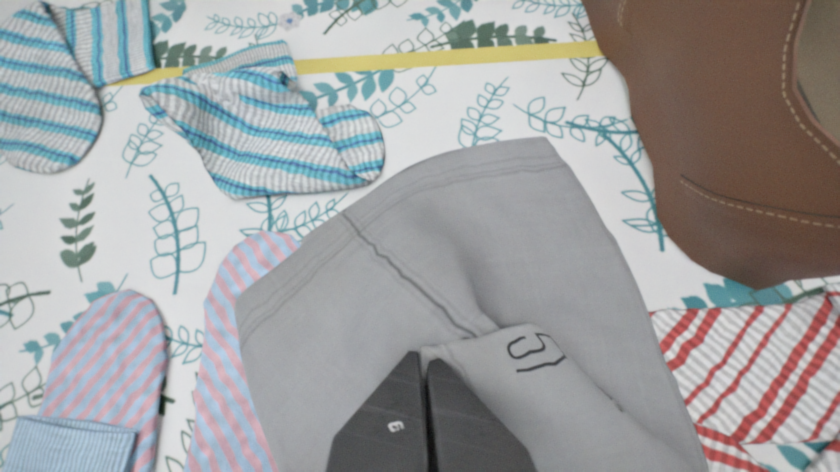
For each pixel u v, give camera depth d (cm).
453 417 11.4
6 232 23.3
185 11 27.5
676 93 17.9
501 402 14.3
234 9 27.1
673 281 19.2
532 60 23.8
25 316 21.5
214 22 26.9
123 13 27.2
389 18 25.7
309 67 25.0
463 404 12.1
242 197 22.0
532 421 14.1
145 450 18.3
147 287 21.5
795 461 16.6
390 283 15.8
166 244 22.1
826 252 13.3
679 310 18.4
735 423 16.8
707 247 18.0
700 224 17.6
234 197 21.9
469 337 14.7
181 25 27.1
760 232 15.0
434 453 11.0
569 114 22.5
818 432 16.4
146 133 24.6
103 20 27.2
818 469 16.1
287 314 17.9
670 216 19.1
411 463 9.5
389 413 11.3
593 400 14.1
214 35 26.6
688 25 17.0
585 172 21.3
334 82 24.5
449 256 16.5
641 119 20.6
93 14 27.5
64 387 19.5
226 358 19.3
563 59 23.6
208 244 21.9
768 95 13.9
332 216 21.2
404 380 13.0
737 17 15.0
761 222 14.7
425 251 16.6
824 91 17.8
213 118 21.6
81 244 22.6
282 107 22.7
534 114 22.6
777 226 14.2
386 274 16.2
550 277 19.5
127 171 23.9
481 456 10.0
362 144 22.4
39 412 19.2
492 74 23.7
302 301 18.1
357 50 25.2
